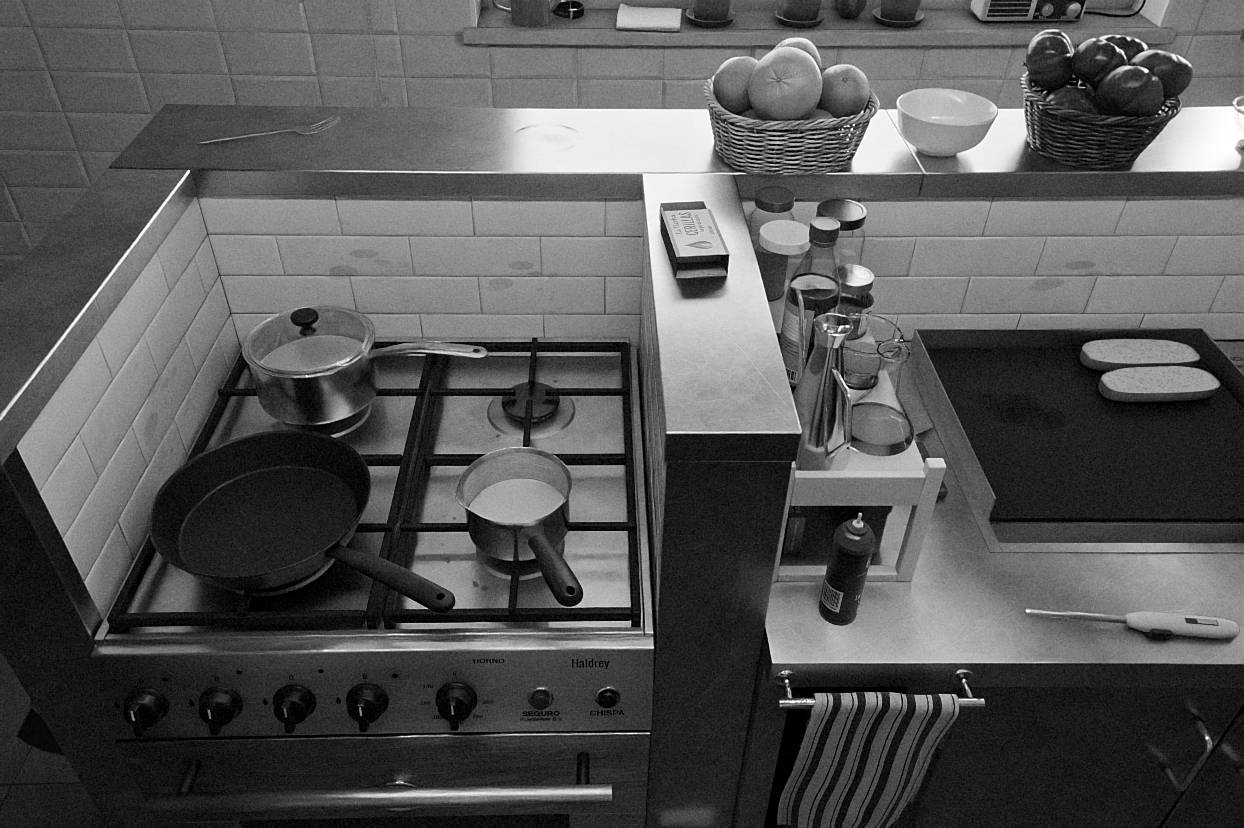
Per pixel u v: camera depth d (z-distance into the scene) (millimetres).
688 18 2358
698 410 970
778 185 1417
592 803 1159
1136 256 1516
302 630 1132
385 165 1406
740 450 958
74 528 1089
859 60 2398
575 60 2384
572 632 1133
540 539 1116
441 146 1462
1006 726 1202
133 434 1225
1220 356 1530
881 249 1498
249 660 1121
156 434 1287
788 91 1301
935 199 1447
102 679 1127
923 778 1311
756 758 1275
